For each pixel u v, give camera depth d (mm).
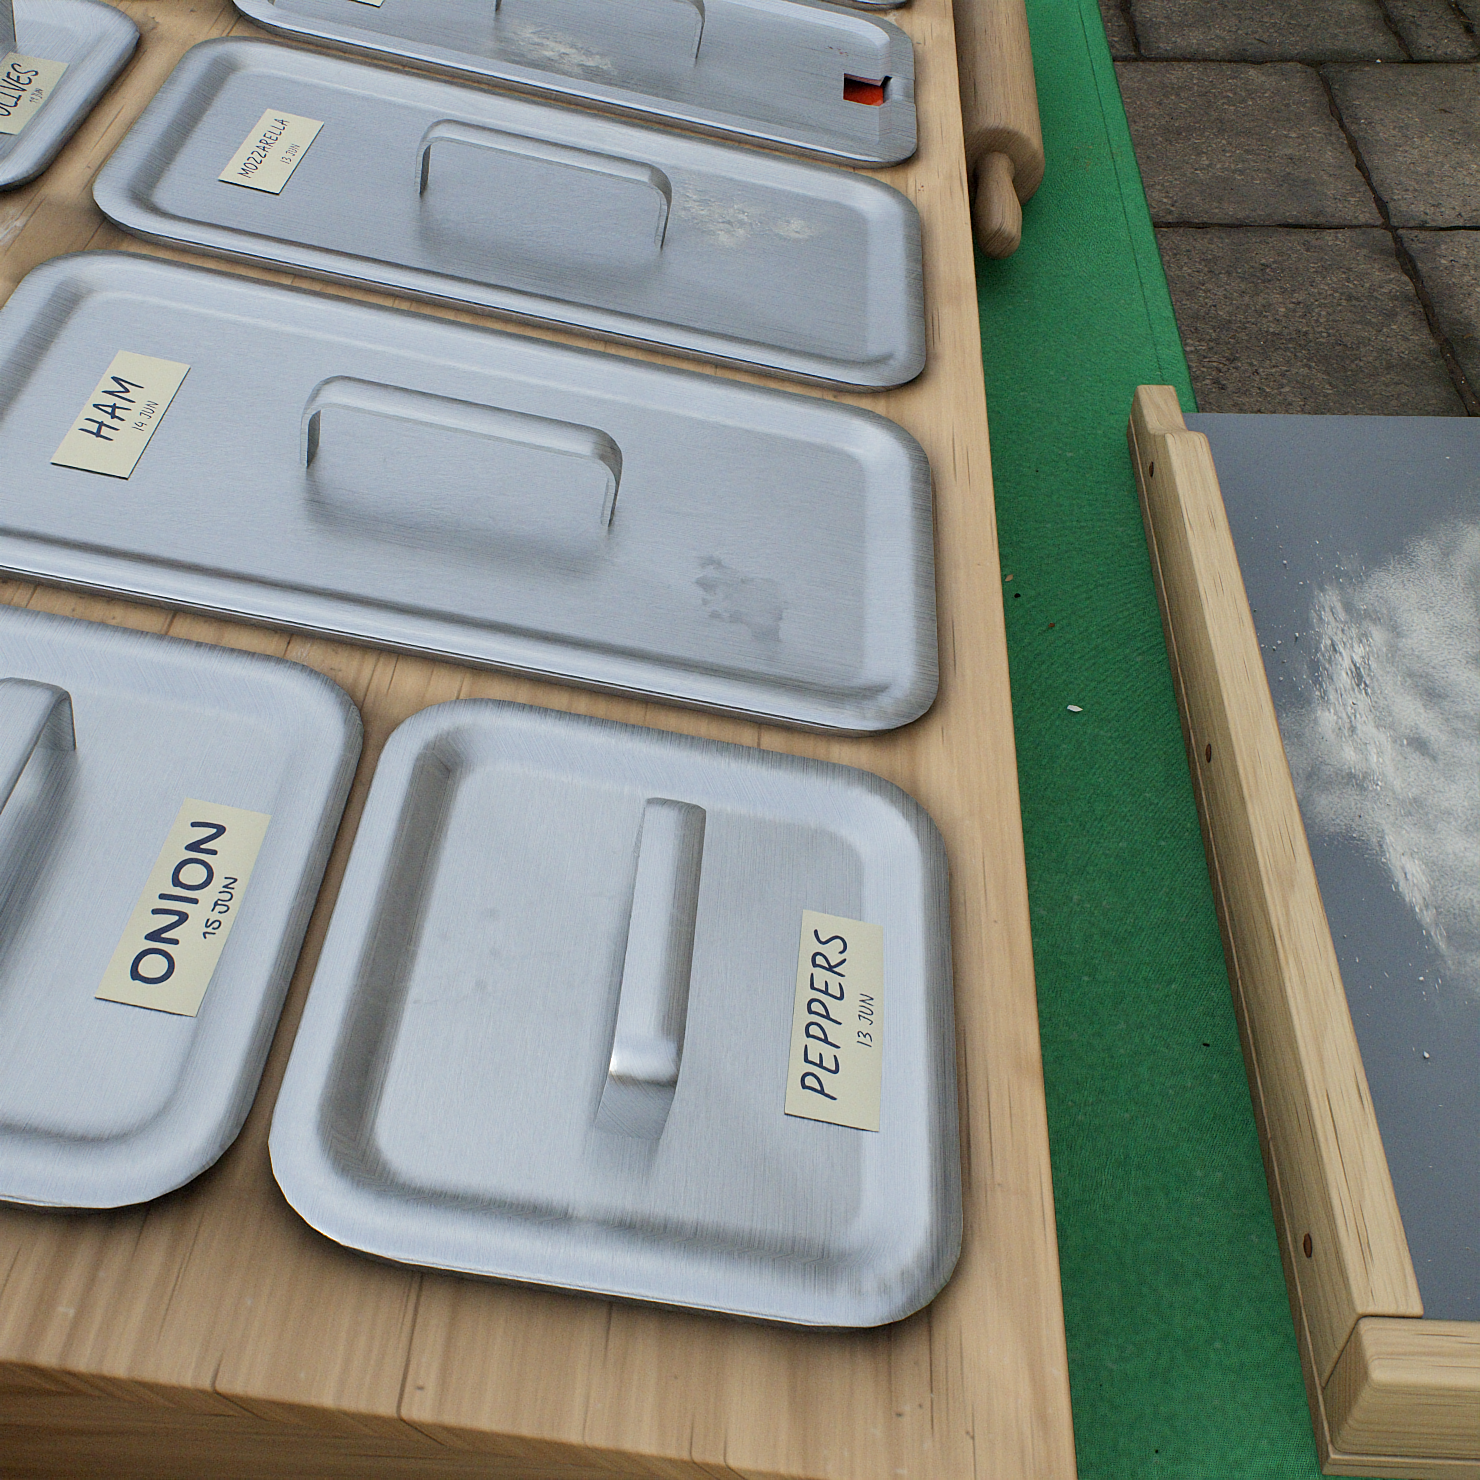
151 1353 345
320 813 446
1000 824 505
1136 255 955
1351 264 2428
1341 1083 487
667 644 530
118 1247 359
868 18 907
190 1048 395
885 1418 368
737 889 465
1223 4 3123
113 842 433
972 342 701
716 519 580
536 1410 354
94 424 546
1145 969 592
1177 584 692
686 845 435
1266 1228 519
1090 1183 532
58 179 644
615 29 844
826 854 481
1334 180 2615
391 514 546
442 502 556
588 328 641
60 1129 375
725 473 600
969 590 582
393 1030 410
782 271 709
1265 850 552
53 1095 380
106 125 679
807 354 656
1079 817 645
